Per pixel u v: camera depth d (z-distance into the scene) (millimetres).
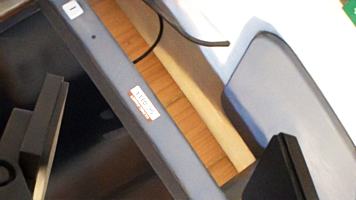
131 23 641
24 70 420
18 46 421
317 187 447
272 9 359
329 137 381
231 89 487
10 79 417
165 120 434
